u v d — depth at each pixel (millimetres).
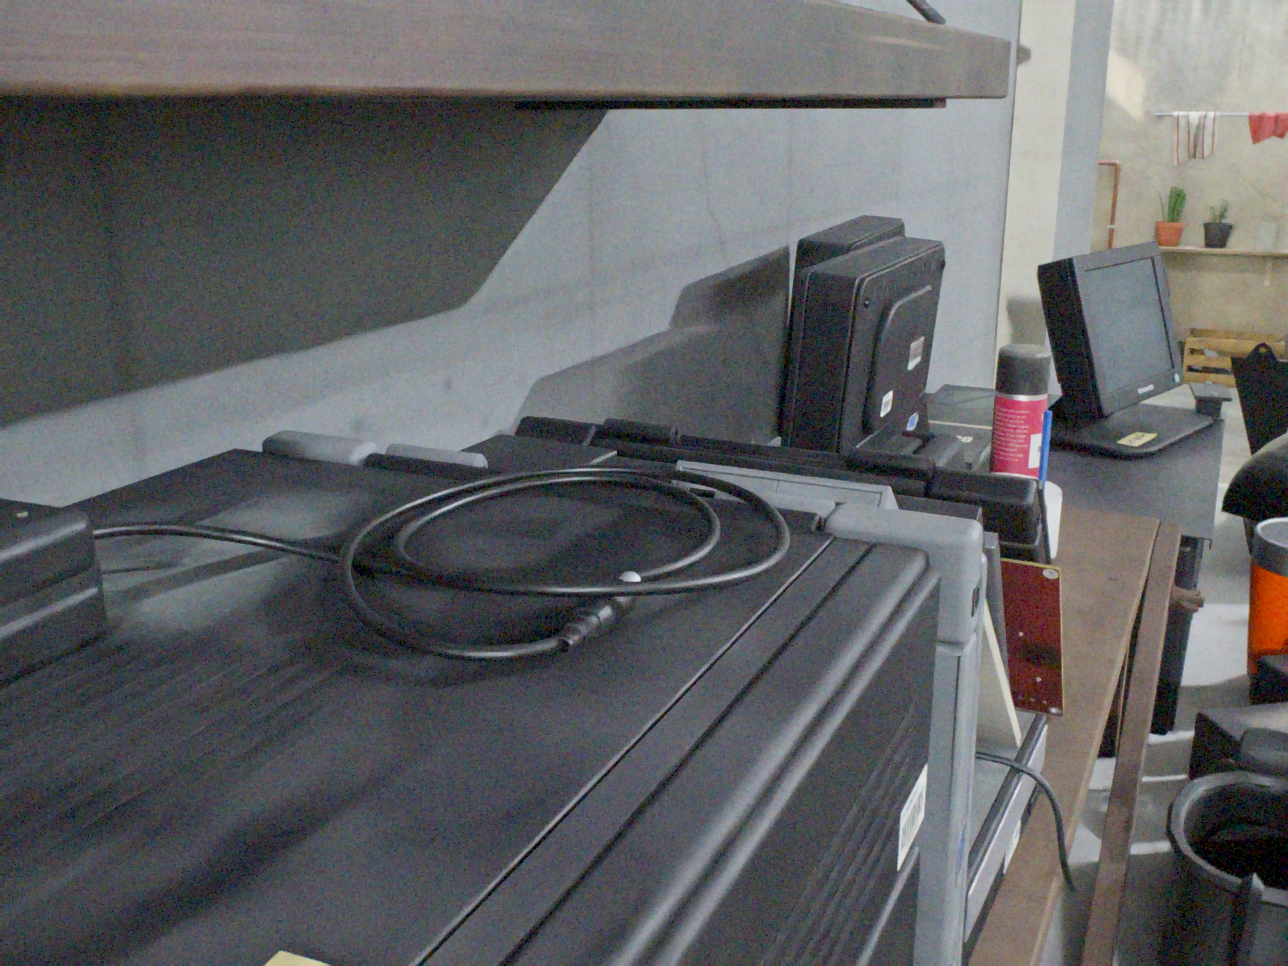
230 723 255
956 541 351
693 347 853
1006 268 2347
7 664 268
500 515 382
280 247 481
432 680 273
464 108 578
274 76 166
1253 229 6798
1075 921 785
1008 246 2335
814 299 671
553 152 655
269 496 402
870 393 713
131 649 290
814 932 266
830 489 440
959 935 417
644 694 266
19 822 220
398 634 282
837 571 335
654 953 192
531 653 274
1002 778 499
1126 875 762
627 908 196
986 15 1551
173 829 218
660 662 281
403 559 323
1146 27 6768
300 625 302
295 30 169
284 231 482
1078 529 911
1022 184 2295
